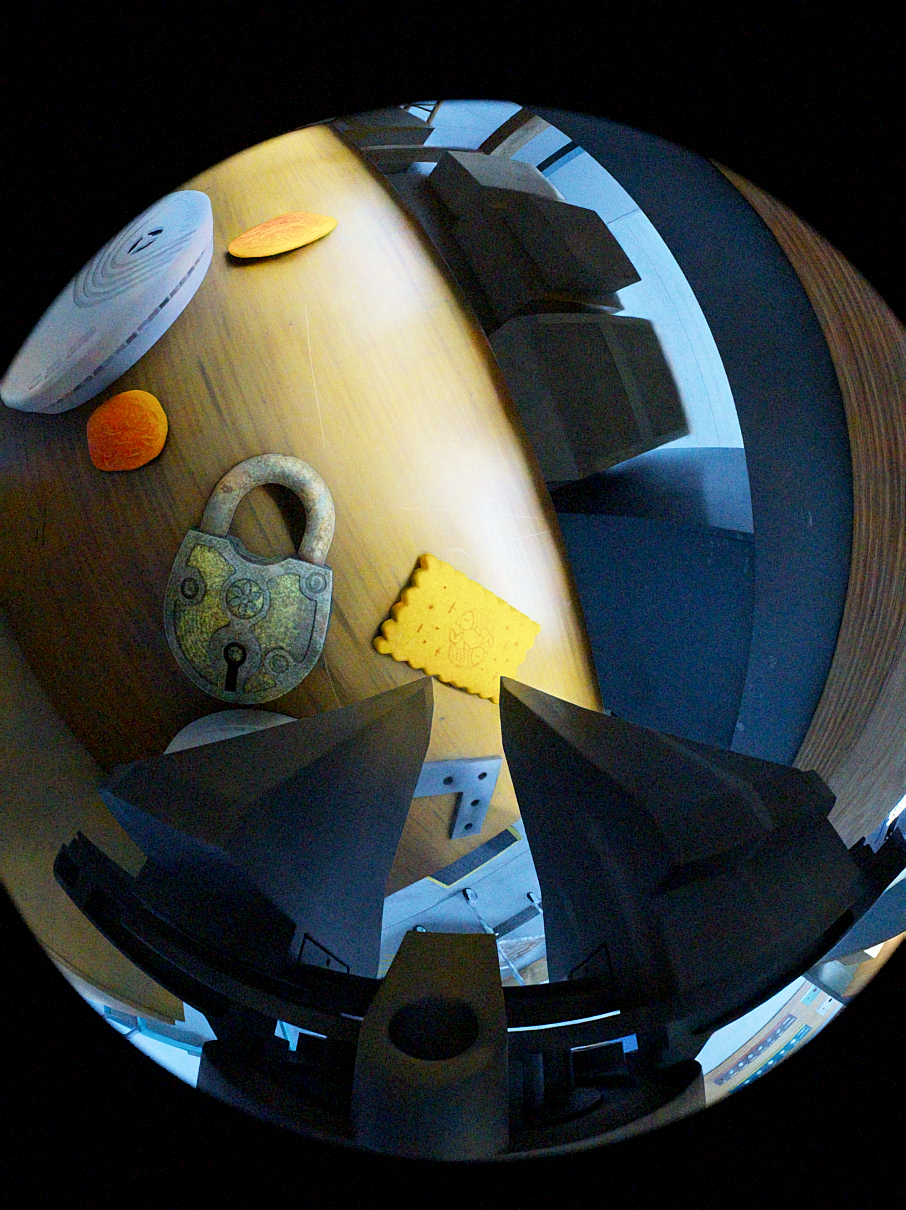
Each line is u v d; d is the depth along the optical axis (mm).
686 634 472
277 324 73
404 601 125
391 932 1389
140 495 73
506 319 563
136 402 54
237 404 80
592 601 669
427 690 89
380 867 55
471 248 442
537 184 283
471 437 120
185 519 85
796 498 125
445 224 408
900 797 59
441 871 585
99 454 53
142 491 73
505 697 82
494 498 132
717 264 63
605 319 479
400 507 118
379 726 57
